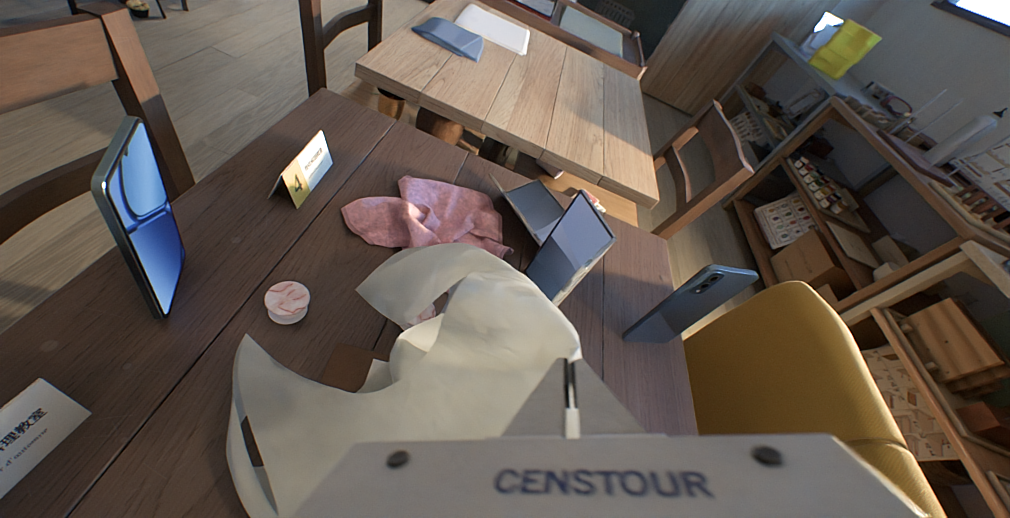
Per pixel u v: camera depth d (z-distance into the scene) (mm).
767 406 584
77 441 282
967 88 2051
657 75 3334
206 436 310
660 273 657
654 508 86
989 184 1636
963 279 1754
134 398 309
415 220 472
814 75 2210
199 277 386
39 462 269
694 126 1178
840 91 2047
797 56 2414
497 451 113
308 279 426
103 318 336
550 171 1206
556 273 487
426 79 794
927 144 1901
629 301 586
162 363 330
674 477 94
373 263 468
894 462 437
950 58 2194
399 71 777
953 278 1789
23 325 314
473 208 586
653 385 501
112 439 290
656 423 466
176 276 370
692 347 719
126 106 537
